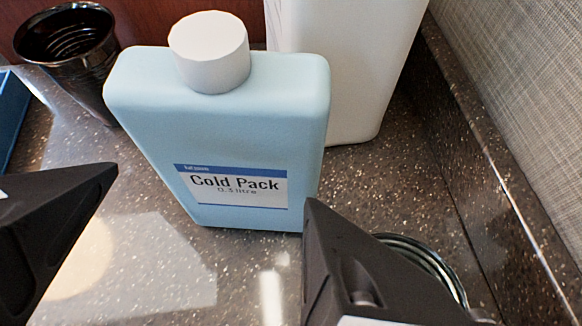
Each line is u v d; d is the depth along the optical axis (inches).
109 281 8.74
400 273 3.23
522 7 7.43
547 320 6.72
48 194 3.31
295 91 4.56
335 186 10.18
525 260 7.16
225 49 4.09
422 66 10.79
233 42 4.16
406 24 6.96
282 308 8.36
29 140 11.20
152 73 4.76
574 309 6.21
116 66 4.90
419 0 6.50
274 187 6.65
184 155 5.81
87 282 8.73
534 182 7.64
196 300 8.47
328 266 3.08
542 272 6.72
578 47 6.22
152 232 9.44
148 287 8.65
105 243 9.28
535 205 7.34
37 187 3.41
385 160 10.66
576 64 6.30
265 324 8.16
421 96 11.09
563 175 6.85
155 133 5.26
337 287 2.78
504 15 7.99
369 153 10.81
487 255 8.47
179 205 9.88
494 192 7.93
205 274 8.81
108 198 10.03
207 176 6.44
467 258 8.98
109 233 9.44
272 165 5.89
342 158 10.71
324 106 4.59
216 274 8.81
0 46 12.63
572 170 6.63
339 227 4.01
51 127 11.49
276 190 6.77
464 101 8.97
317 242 3.61
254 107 4.59
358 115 9.62
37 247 3.12
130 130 5.26
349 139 10.57
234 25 4.34
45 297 8.54
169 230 9.47
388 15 6.73
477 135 8.41
